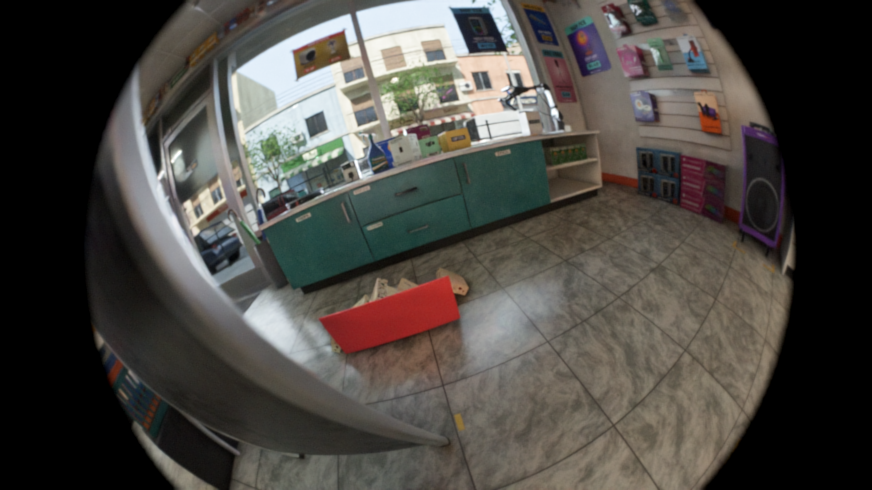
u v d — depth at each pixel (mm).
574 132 1225
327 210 1132
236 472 225
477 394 509
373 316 688
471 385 540
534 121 1448
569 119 1726
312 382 104
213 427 162
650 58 649
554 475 247
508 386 503
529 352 581
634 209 1137
